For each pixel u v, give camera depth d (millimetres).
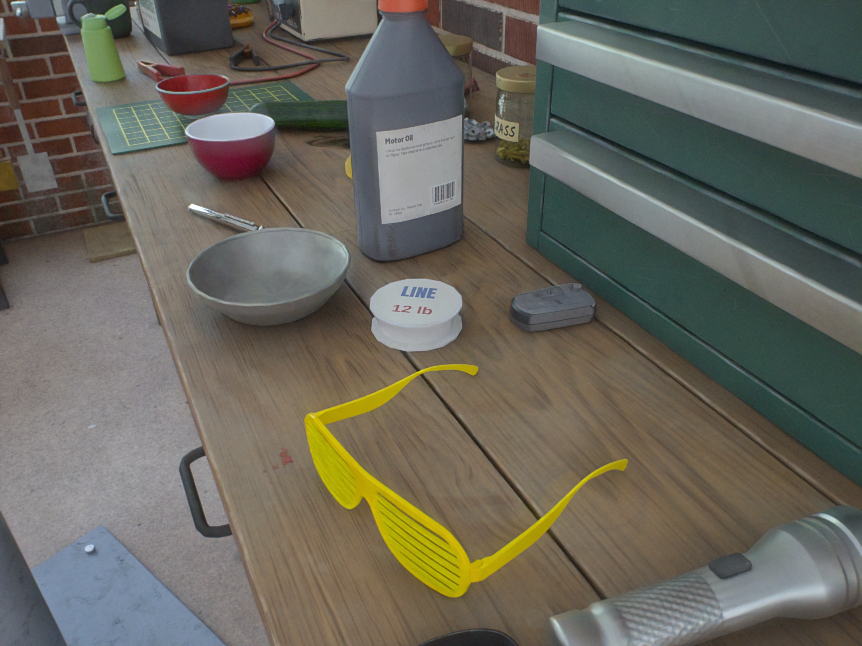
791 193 406
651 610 317
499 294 605
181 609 1350
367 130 588
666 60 427
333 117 946
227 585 1407
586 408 480
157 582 1401
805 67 379
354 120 593
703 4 427
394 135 592
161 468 1680
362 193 625
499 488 421
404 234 644
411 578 370
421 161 616
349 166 828
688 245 442
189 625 1321
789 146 360
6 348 2107
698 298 494
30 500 1604
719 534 390
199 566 1446
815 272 376
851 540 333
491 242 686
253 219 740
